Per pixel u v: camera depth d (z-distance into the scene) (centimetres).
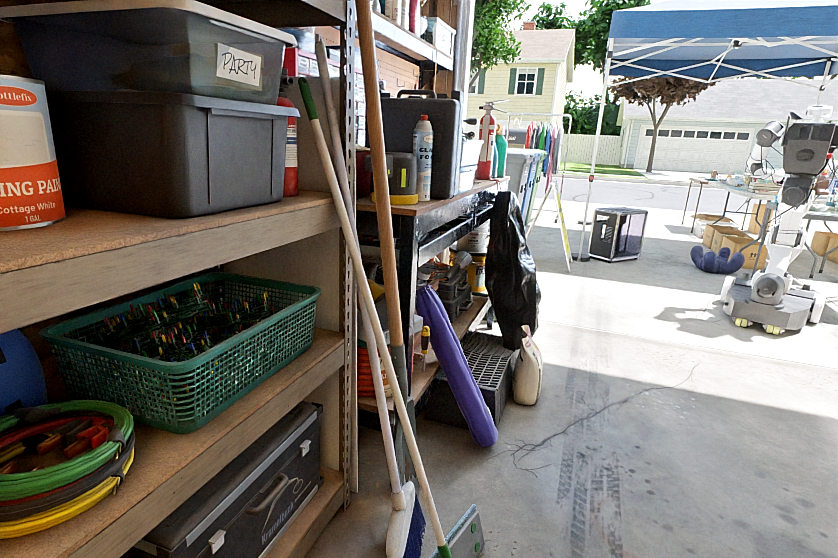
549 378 230.6
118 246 61.3
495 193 235.5
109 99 70.7
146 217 76.3
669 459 174.6
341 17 103.2
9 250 53.5
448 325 175.1
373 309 111.1
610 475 164.6
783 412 210.2
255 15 116.0
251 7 115.9
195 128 73.9
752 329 307.9
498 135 249.3
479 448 175.6
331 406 144.1
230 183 83.9
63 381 90.3
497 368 202.6
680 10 393.1
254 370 97.9
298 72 132.9
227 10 118.3
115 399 86.1
